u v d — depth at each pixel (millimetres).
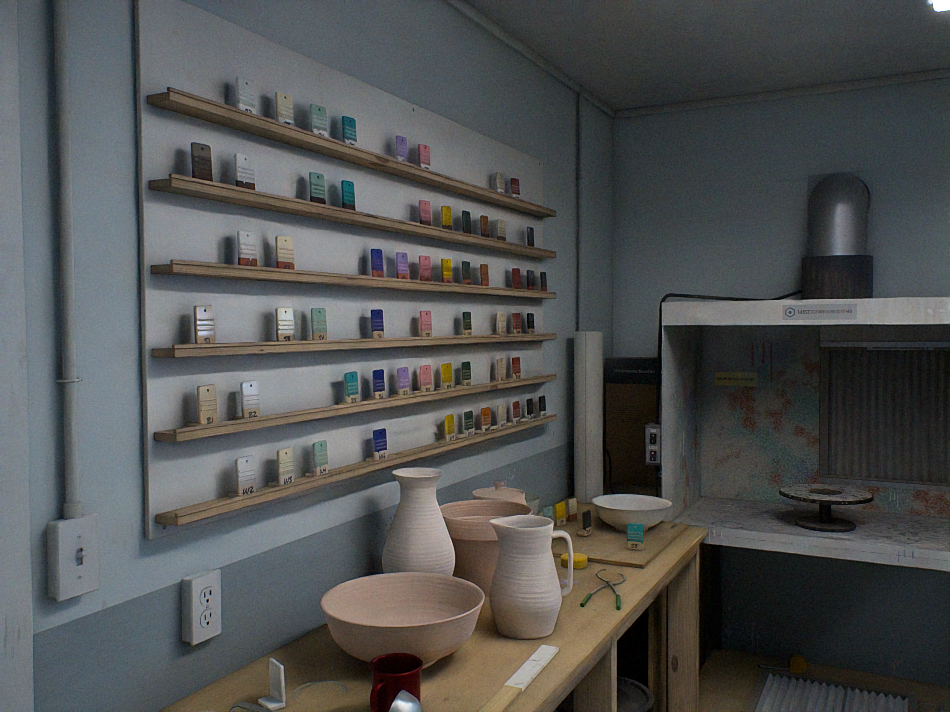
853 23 2506
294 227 1678
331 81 1780
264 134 1568
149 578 1385
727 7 2370
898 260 3055
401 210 2032
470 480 2404
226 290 1513
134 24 1345
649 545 2374
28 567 1180
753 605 3330
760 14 2426
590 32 2563
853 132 3108
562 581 2085
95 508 1291
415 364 2099
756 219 3274
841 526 2670
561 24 2494
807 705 2834
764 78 3059
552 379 2776
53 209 1222
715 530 2614
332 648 1663
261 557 1625
